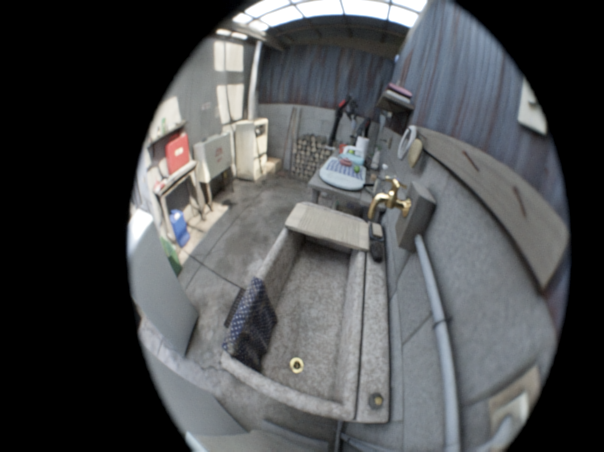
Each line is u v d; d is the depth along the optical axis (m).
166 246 0.886
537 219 0.080
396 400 0.357
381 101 0.883
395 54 1.634
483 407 0.107
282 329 0.662
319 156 2.612
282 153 2.861
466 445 0.094
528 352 0.069
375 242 0.821
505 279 0.145
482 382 0.132
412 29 0.818
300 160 2.621
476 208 0.235
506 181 0.139
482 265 0.203
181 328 0.581
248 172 2.328
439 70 0.377
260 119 2.012
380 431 0.362
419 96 0.618
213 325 0.882
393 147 1.106
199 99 0.853
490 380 0.118
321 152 2.511
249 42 1.058
